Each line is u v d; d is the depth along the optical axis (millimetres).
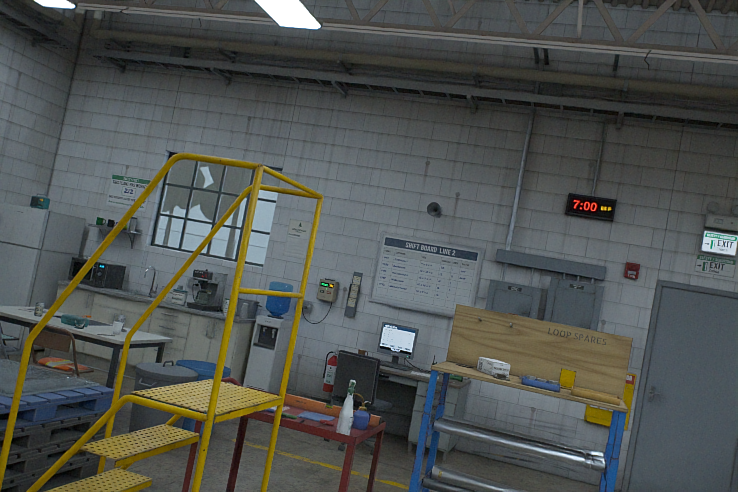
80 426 4449
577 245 7318
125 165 8909
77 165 9107
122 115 8997
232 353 7615
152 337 6154
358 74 8175
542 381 3203
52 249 8386
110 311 8080
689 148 7118
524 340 3567
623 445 7005
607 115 7288
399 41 8079
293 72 7980
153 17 9020
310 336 8010
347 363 6542
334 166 8140
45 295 8403
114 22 9175
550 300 7190
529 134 7472
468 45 7852
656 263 7093
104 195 8949
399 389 7627
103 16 9232
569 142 7446
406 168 7903
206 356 7695
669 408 6931
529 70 7296
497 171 7622
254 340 7768
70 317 5933
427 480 3311
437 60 7932
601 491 3372
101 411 4519
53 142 9141
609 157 7320
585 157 7386
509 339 3588
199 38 8803
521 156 7568
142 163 8844
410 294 7728
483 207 7624
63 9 8836
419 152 7881
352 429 3651
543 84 7472
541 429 7231
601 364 3456
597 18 7497
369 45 8174
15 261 8233
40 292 8317
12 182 8611
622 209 7233
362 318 7866
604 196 7294
